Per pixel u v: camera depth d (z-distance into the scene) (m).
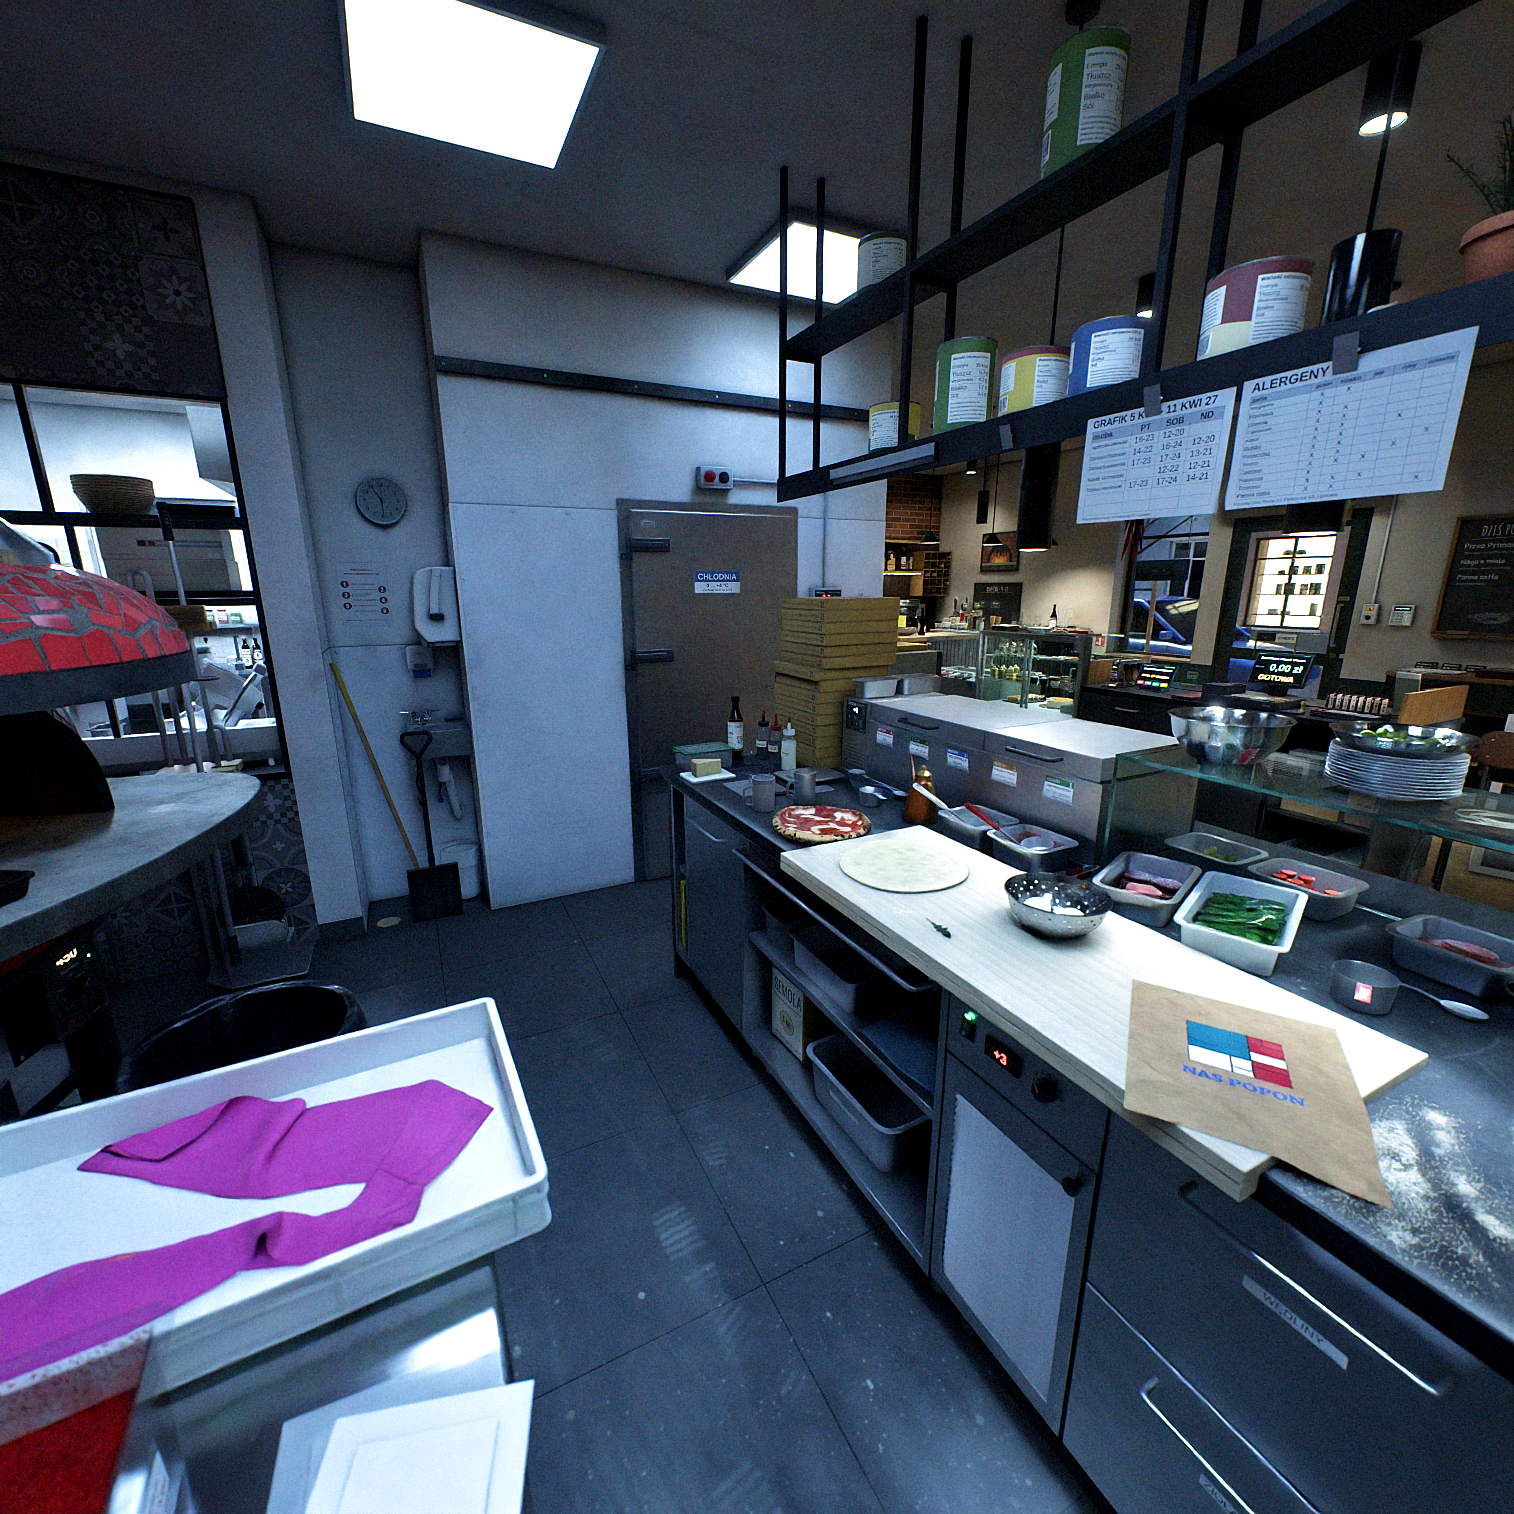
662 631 3.544
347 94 1.952
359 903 3.225
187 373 2.560
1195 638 6.495
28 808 1.600
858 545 4.004
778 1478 1.268
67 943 1.567
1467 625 4.822
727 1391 1.405
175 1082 0.914
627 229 2.790
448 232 2.804
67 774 1.581
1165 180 2.474
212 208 2.494
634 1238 1.736
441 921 3.389
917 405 2.079
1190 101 1.223
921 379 4.862
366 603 3.309
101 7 1.709
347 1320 0.688
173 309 2.506
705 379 3.411
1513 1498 0.667
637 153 2.300
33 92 2.000
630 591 3.466
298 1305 0.670
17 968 1.443
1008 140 2.245
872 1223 1.773
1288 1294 0.833
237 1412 0.612
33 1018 1.715
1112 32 1.389
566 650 3.392
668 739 3.689
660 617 3.523
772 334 3.511
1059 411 1.520
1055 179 1.471
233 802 1.695
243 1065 0.946
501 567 3.179
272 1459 0.579
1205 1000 1.118
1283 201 2.616
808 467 3.760
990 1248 1.313
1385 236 1.239
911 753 2.243
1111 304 3.573
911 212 1.857
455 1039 1.080
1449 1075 0.976
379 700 3.422
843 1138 1.841
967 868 1.627
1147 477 1.362
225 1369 0.645
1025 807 1.853
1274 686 3.894
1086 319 3.775
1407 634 5.124
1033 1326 1.235
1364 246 1.253
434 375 2.992
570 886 3.670
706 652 3.678
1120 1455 1.088
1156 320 1.317
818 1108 1.947
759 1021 2.302
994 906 1.451
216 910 2.742
